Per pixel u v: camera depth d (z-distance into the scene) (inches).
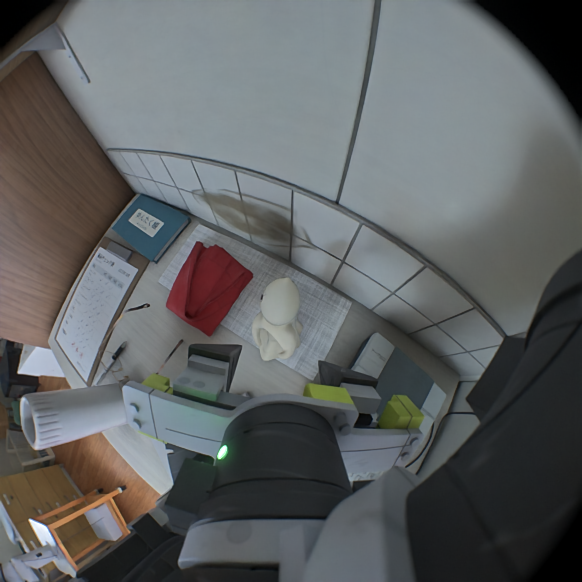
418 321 10.13
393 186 5.31
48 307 15.08
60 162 9.28
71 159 10.11
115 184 16.25
